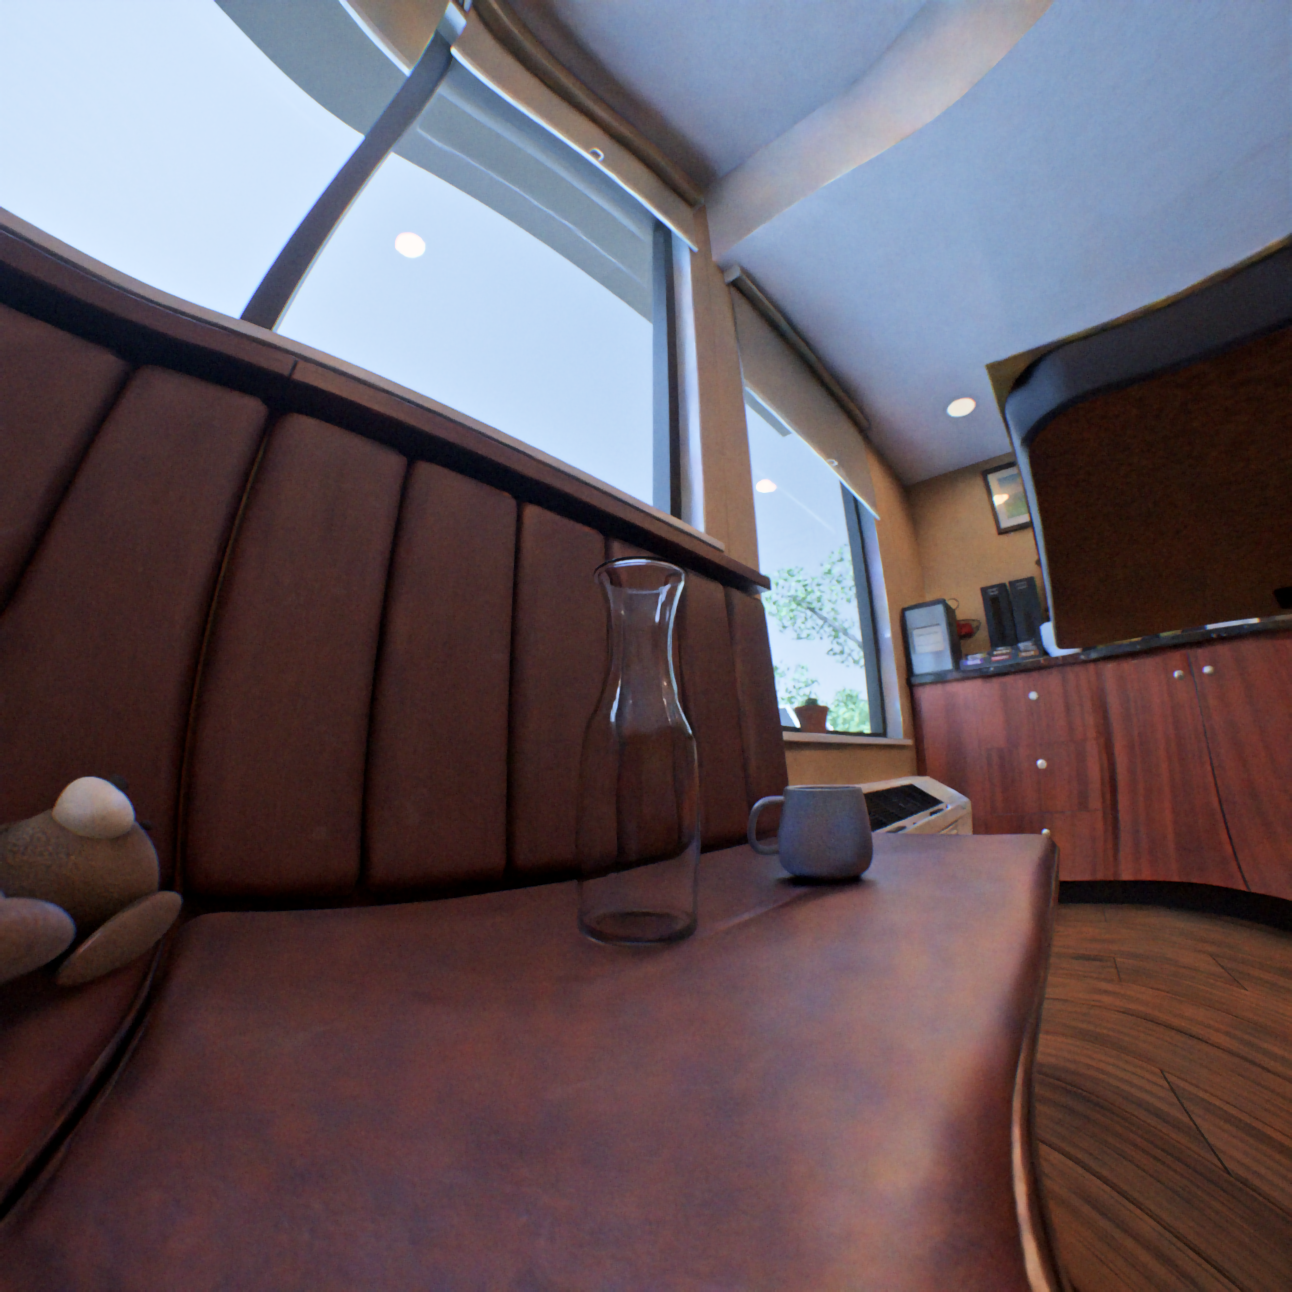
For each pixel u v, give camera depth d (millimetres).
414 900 401
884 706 1747
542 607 548
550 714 515
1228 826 954
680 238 1278
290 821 316
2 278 249
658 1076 141
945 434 2093
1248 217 965
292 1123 96
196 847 265
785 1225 77
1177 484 181
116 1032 137
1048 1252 110
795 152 1161
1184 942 853
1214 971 749
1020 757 1465
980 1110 107
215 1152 87
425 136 1618
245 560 341
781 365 1486
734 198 1333
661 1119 117
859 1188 84
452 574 476
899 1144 96
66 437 250
